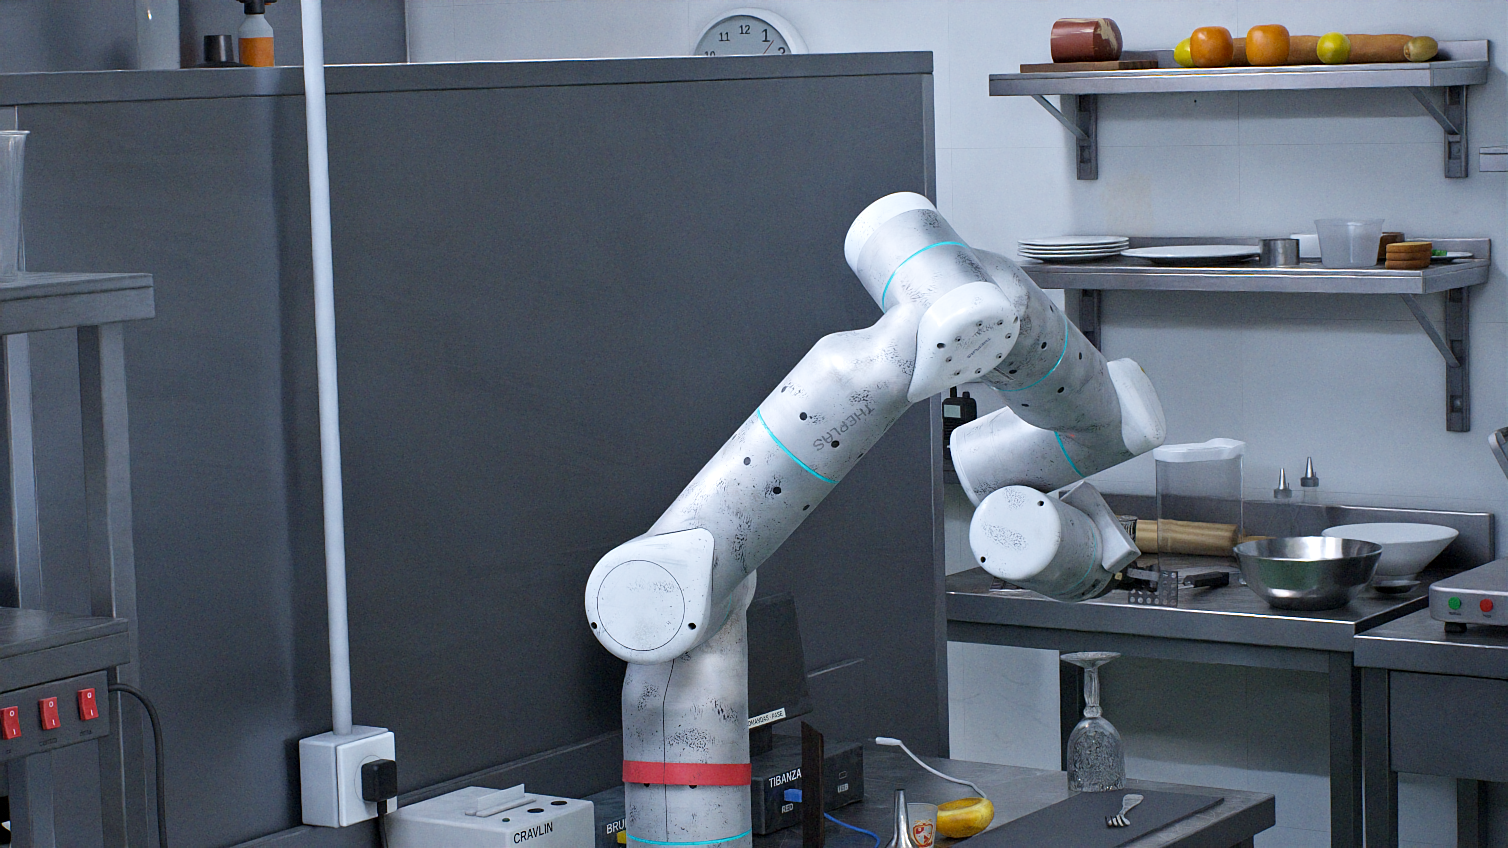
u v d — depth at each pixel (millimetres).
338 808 3398
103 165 3169
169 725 3271
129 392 3209
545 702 3773
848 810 3953
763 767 3876
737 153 4053
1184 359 6050
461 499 3635
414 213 3552
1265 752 6041
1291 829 6028
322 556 3449
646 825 3226
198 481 3292
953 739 6416
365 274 3490
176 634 3274
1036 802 3966
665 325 3941
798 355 4181
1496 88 5663
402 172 3534
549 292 3753
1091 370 3299
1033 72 5919
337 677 3423
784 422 3082
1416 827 5889
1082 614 5541
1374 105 5791
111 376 2910
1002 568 3371
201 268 3285
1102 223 6116
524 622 3736
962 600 5671
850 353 3066
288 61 6687
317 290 3382
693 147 3976
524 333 3717
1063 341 3246
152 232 3227
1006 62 6194
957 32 6247
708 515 3111
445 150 3592
